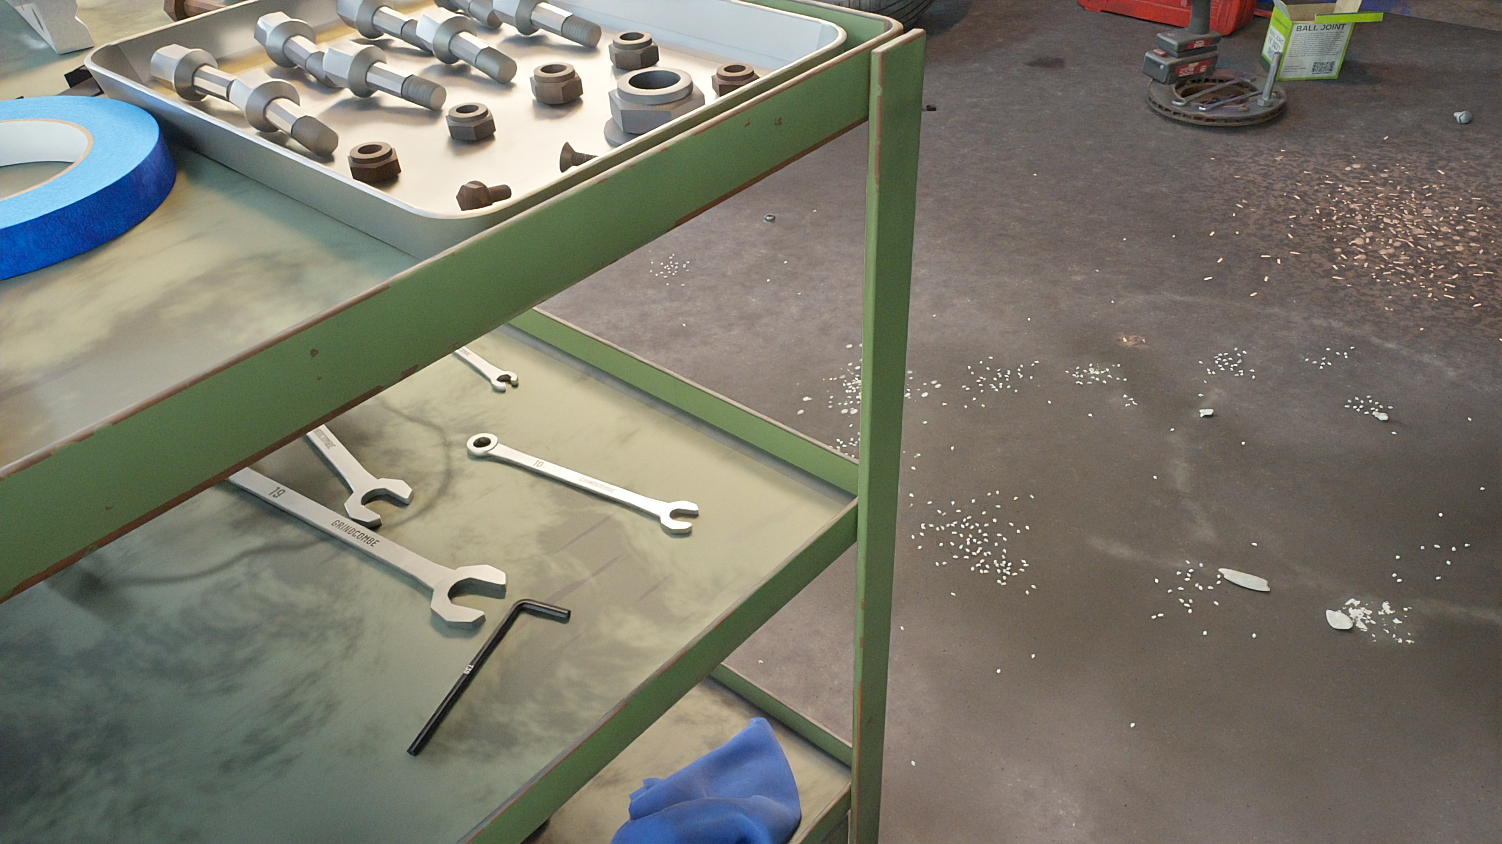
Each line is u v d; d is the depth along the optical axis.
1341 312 1.728
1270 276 1.817
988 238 1.957
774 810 0.756
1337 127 2.225
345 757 0.511
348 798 0.494
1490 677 1.191
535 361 0.750
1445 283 1.776
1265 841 1.058
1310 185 2.046
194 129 0.421
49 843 0.485
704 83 0.470
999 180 2.124
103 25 0.575
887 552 0.622
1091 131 2.268
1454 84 2.354
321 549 0.618
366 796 0.495
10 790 0.506
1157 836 1.067
